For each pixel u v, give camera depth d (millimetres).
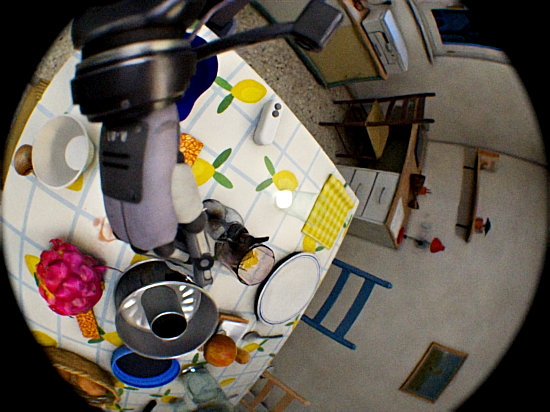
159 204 87
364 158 1634
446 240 1284
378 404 895
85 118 184
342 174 1589
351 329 1474
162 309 258
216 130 338
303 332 1730
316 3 55
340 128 1834
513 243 772
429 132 1644
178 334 279
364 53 994
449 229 1299
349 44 984
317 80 1499
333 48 1082
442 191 1468
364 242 1814
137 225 86
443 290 1124
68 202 191
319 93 1547
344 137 1906
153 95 60
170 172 88
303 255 546
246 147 386
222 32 695
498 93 656
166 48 51
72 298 138
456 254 1170
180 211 99
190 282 295
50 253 133
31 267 135
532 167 705
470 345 705
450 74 915
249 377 574
